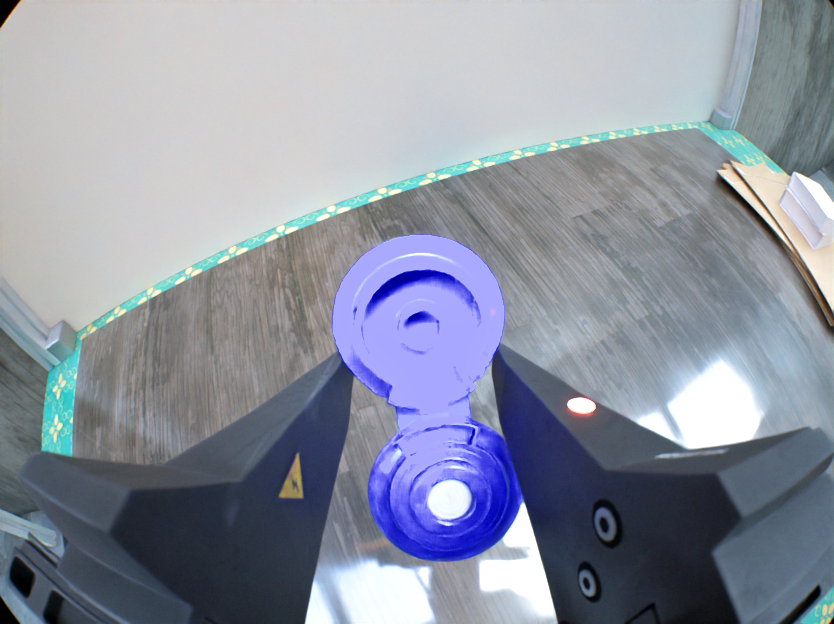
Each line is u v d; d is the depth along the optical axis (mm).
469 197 390
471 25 290
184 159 280
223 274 357
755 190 361
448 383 92
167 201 301
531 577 180
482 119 391
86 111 180
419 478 82
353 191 403
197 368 290
